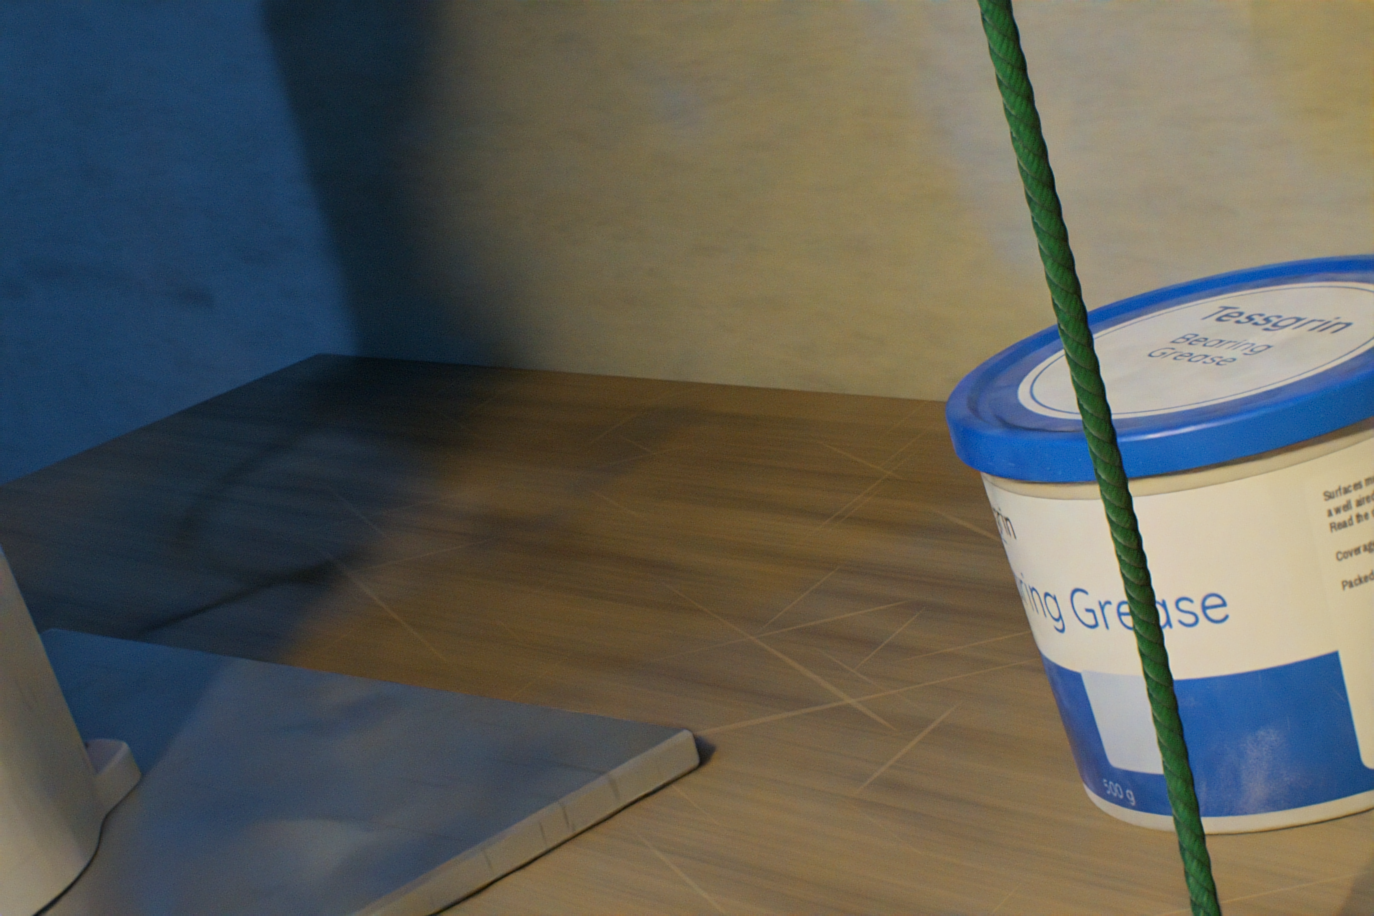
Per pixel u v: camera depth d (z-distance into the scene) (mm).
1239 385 711
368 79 1339
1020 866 742
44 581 1203
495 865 813
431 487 1183
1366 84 921
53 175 1603
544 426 1222
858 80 1095
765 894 765
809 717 865
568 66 1224
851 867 766
